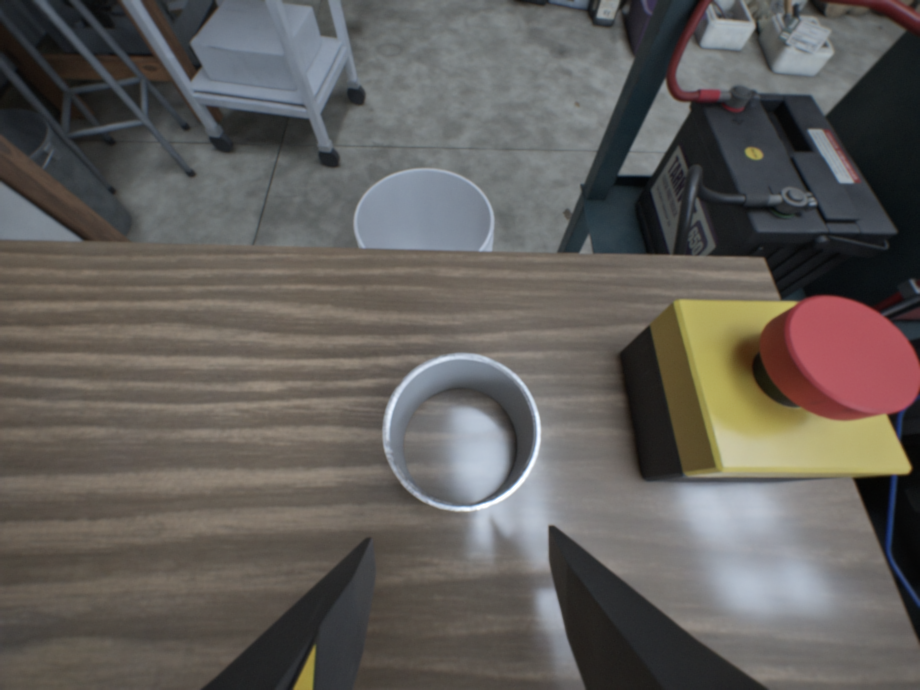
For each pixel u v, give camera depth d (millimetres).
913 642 146
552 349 193
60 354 182
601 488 166
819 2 1858
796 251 449
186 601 143
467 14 1754
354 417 175
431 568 151
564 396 183
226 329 191
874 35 1804
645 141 1427
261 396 177
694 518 162
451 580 149
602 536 158
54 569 146
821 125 490
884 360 108
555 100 1511
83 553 148
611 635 56
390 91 1497
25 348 183
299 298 200
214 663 136
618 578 65
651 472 159
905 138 482
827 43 1575
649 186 641
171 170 1279
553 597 148
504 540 156
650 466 160
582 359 191
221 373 181
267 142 1352
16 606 141
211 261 208
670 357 146
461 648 140
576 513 161
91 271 203
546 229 1229
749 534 160
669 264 218
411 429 173
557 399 182
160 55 1035
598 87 1556
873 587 153
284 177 1284
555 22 1752
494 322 198
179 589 145
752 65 1663
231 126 1380
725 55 1688
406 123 1421
